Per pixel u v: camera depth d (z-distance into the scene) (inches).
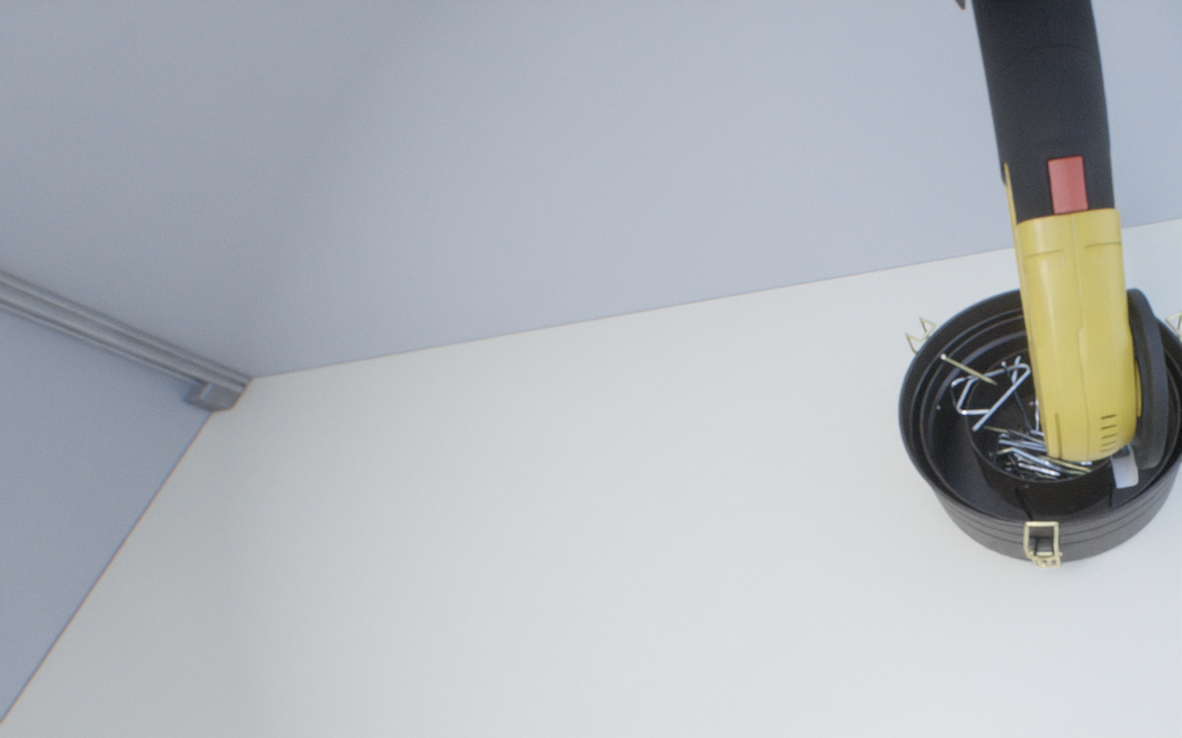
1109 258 6.28
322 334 17.76
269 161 13.36
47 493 14.81
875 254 18.95
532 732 12.76
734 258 18.07
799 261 18.64
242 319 16.81
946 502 12.46
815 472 15.71
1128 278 18.71
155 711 13.49
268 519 16.00
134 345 16.35
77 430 15.47
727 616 13.83
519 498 15.86
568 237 16.41
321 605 14.60
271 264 15.52
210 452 17.32
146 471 16.54
